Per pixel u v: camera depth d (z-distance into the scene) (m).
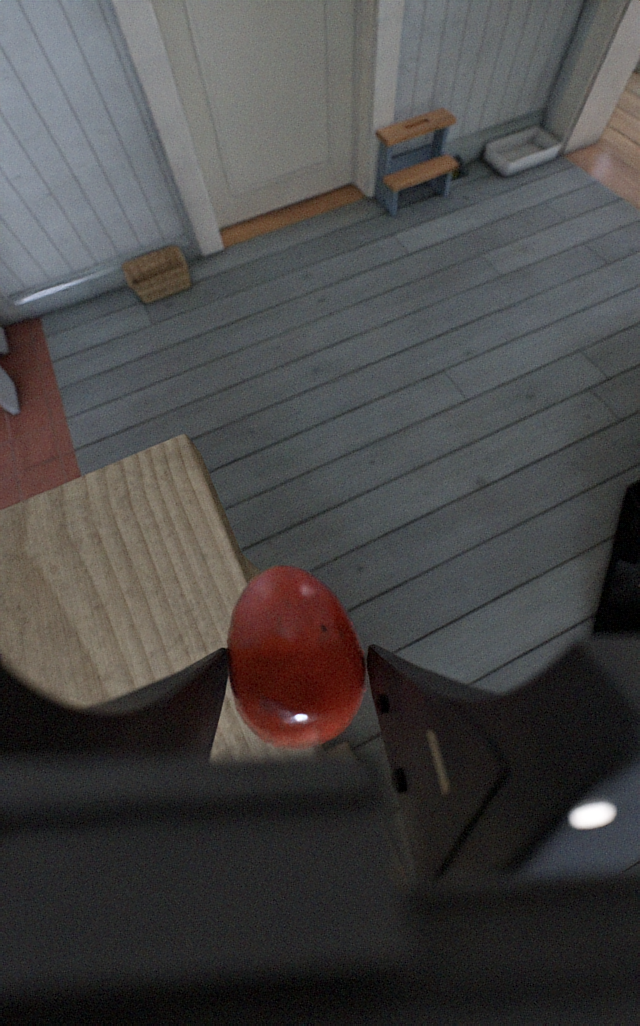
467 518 1.088
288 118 1.416
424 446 1.186
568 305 1.380
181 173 1.316
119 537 0.262
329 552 1.071
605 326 1.333
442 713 0.077
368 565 1.051
